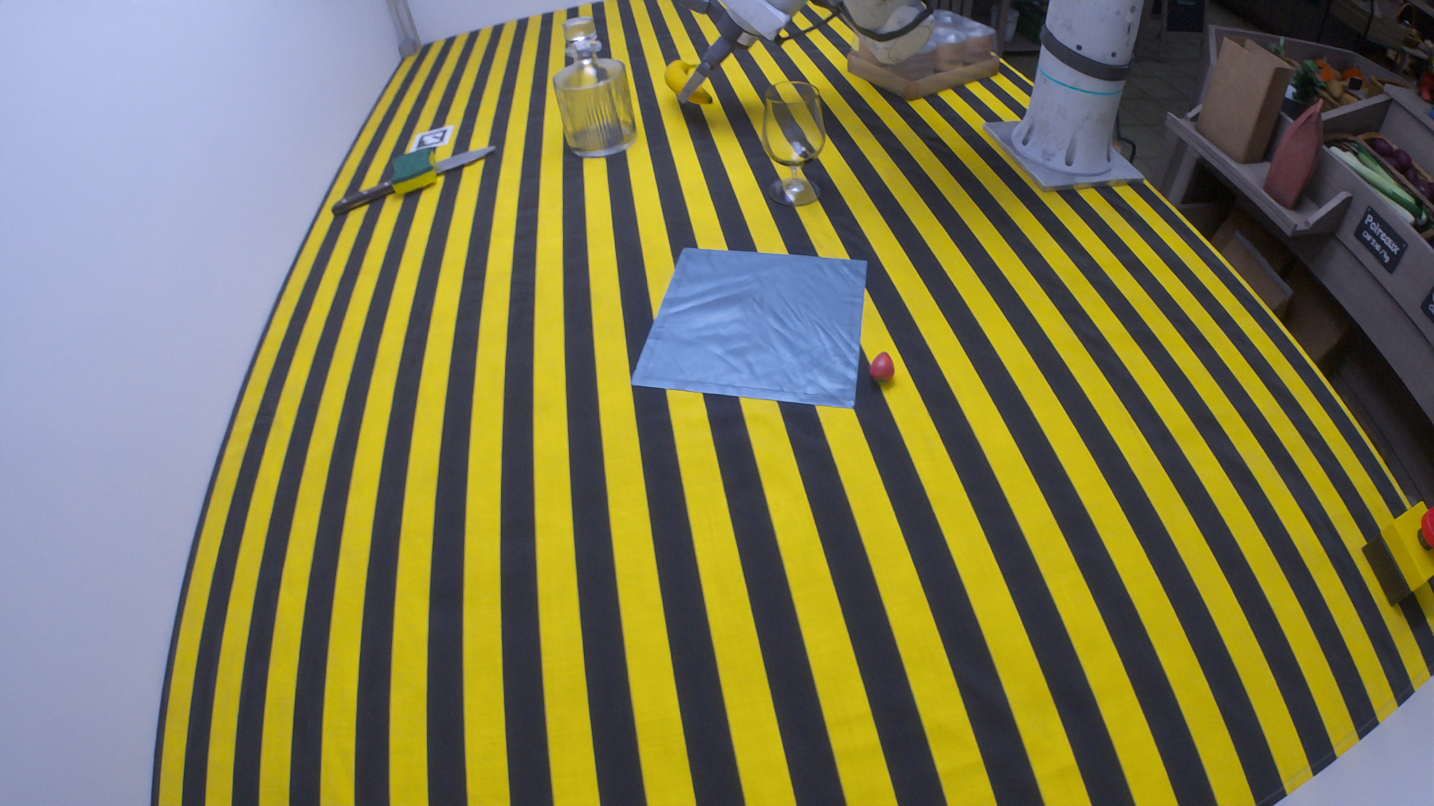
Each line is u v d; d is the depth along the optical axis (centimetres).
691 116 98.3
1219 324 61.8
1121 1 60.7
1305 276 129.0
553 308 71.4
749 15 76.7
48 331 38.2
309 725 43.2
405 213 89.1
